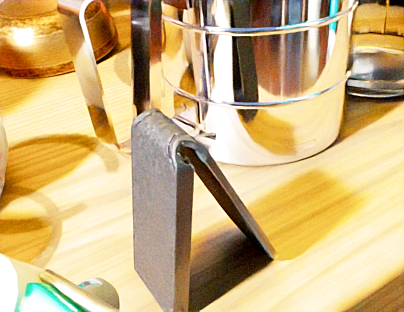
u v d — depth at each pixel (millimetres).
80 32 184
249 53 214
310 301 177
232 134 238
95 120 215
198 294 183
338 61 232
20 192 242
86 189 241
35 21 343
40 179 250
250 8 204
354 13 232
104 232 214
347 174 237
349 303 178
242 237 206
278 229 209
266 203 223
